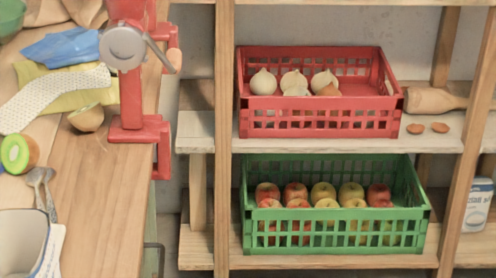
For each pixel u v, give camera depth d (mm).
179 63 1166
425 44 2130
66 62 1284
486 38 1741
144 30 1018
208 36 2089
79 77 1260
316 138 1895
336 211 2015
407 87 2116
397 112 1859
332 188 2252
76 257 885
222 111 1799
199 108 2009
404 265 2084
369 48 2083
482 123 1848
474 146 1883
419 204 2120
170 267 2186
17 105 1175
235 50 2115
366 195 2282
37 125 1136
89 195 989
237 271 2179
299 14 2066
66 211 959
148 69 1305
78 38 1344
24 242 711
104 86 1236
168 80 2156
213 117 1970
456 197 1966
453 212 1992
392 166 2304
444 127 1943
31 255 720
